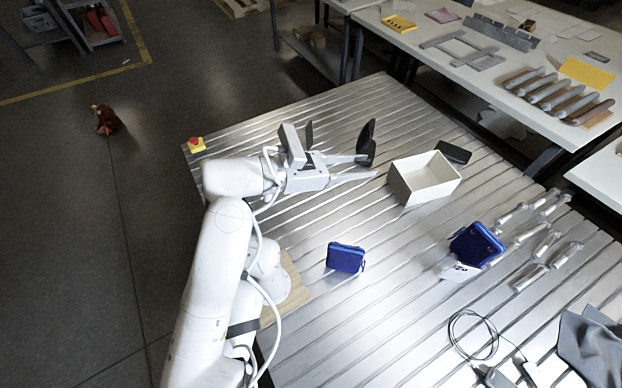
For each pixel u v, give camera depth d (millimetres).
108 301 1588
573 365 706
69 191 2088
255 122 1347
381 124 1309
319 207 1052
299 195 1074
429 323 789
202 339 395
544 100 1138
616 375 693
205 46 3407
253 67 3076
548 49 1414
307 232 976
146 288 1627
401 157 1178
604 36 1673
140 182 2119
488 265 876
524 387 694
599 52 1565
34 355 1435
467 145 1208
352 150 1212
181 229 1859
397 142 1233
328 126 1312
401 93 1452
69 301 1595
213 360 404
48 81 3034
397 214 1009
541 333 765
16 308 1581
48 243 1827
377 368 728
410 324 799
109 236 1844
